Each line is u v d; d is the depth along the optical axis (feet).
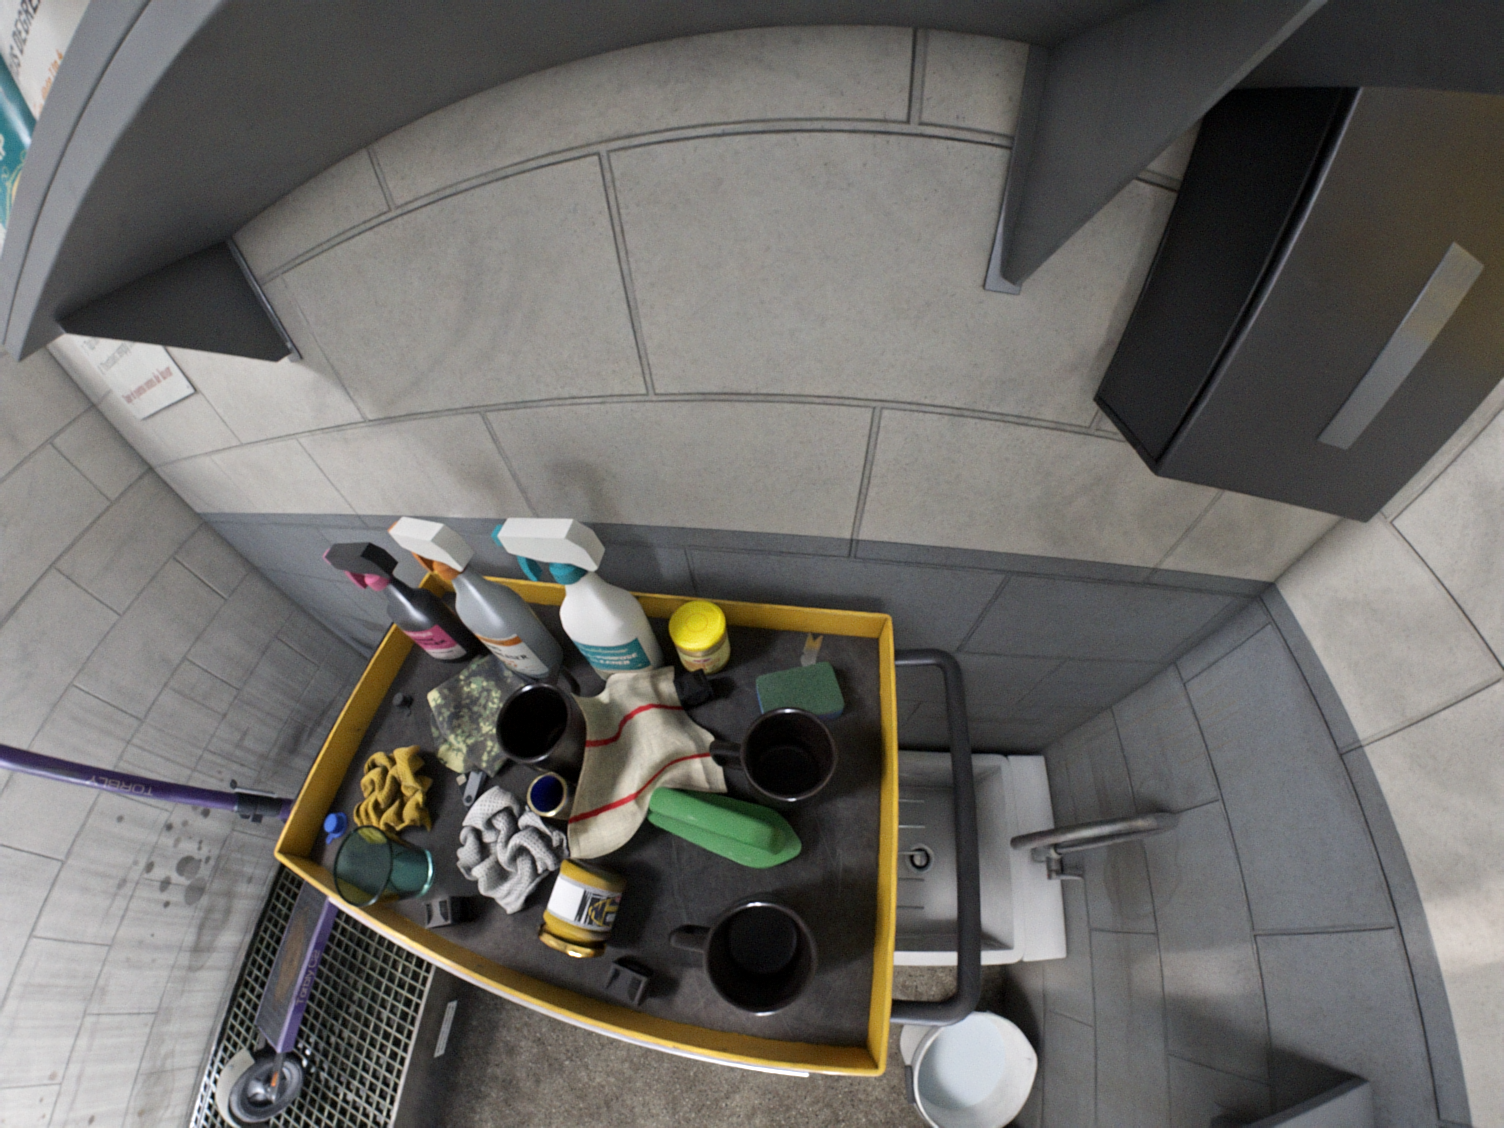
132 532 1.731
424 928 1.085
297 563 2.560
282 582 2.993
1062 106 0.424
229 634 2.617
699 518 1.567
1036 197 0.573
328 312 0.979
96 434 1.365
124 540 1.672
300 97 0.278
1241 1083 0.642
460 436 1.381
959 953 0.934
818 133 0.621
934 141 0.593
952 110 0.539
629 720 1.495
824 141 0.632
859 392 1.083
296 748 3.254
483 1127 1.916
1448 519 0.507
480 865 1.184
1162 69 0.224
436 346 1.089
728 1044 0.853
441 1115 1.918
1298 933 0.752
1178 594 1.435
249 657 2.816
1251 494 0.662
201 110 0.178
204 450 1.601
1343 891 0.650
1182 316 0.583
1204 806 1.437
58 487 1.151
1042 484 1.192
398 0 0.191
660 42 0.503
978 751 3.289
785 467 1.326
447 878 1.210
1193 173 0.454
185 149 0.221
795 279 0.875
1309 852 0.837
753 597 1.911
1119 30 0.253
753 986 0.927
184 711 2.141
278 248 0.785
